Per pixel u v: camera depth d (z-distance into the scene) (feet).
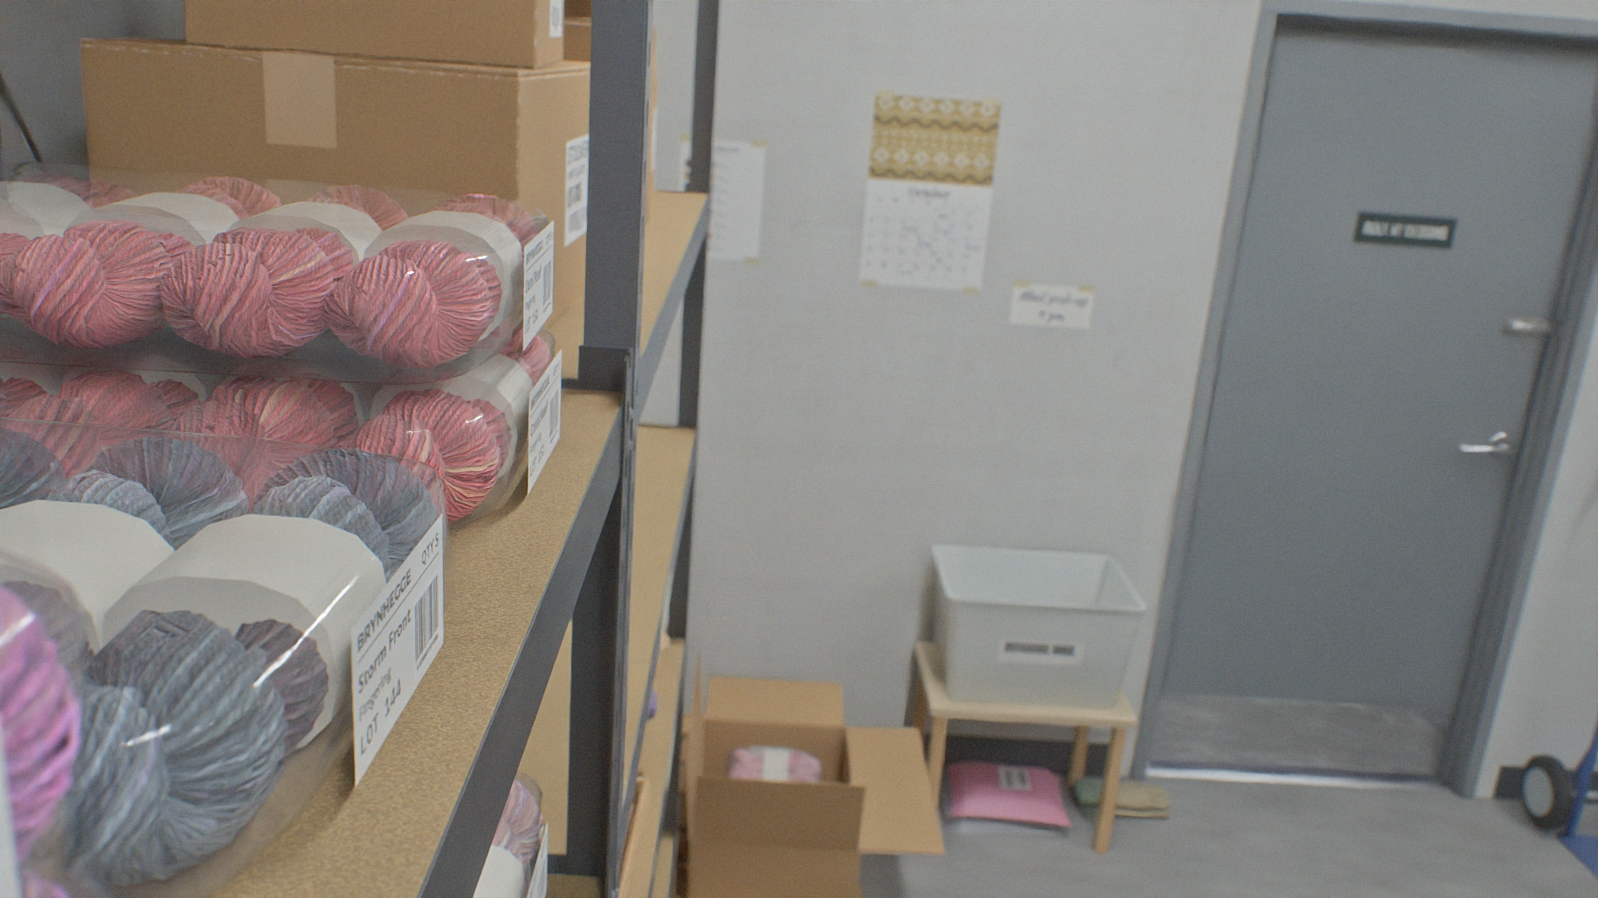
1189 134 10.290
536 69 3.138
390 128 2.953
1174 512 11.227
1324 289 10.922
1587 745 11.972
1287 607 11.776
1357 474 11.412
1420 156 10.611
